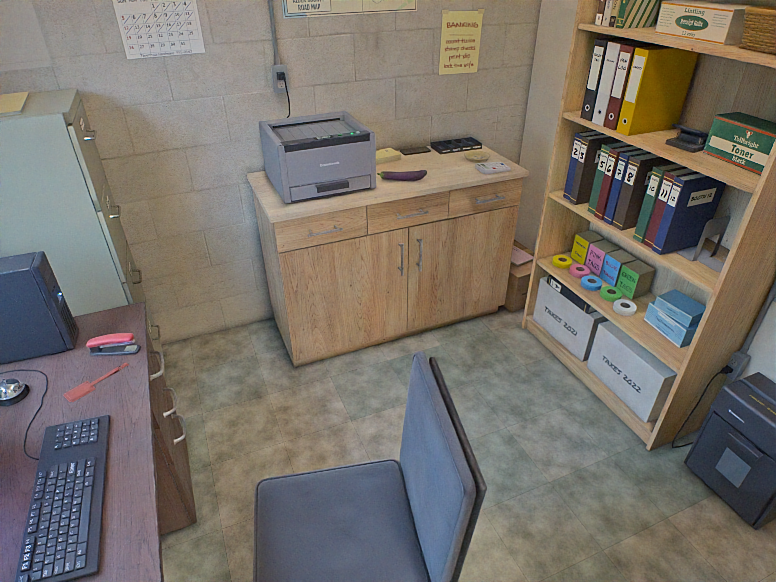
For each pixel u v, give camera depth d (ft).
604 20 6.184
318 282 7.529
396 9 7.499
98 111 6.711
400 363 8.486
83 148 5.760
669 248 6.159
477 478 3.322
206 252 8.360
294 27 7.105
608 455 6.920
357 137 6.817
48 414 4.388
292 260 7.164
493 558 5.772
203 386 8.076
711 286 5.590
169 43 6.617
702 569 5.616
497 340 8.952
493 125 9.212
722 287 5.439
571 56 6.631
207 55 6.870
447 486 3.437
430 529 3.888
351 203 6.997
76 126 5.638
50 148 5.455
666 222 5.959
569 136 7.309
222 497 6.444
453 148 8.562
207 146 7.495
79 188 5.777
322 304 7.769
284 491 4.802
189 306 8.753
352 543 4.374
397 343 8.909
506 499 6.392
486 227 8.233
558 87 8.418
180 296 8.589
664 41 5.377
